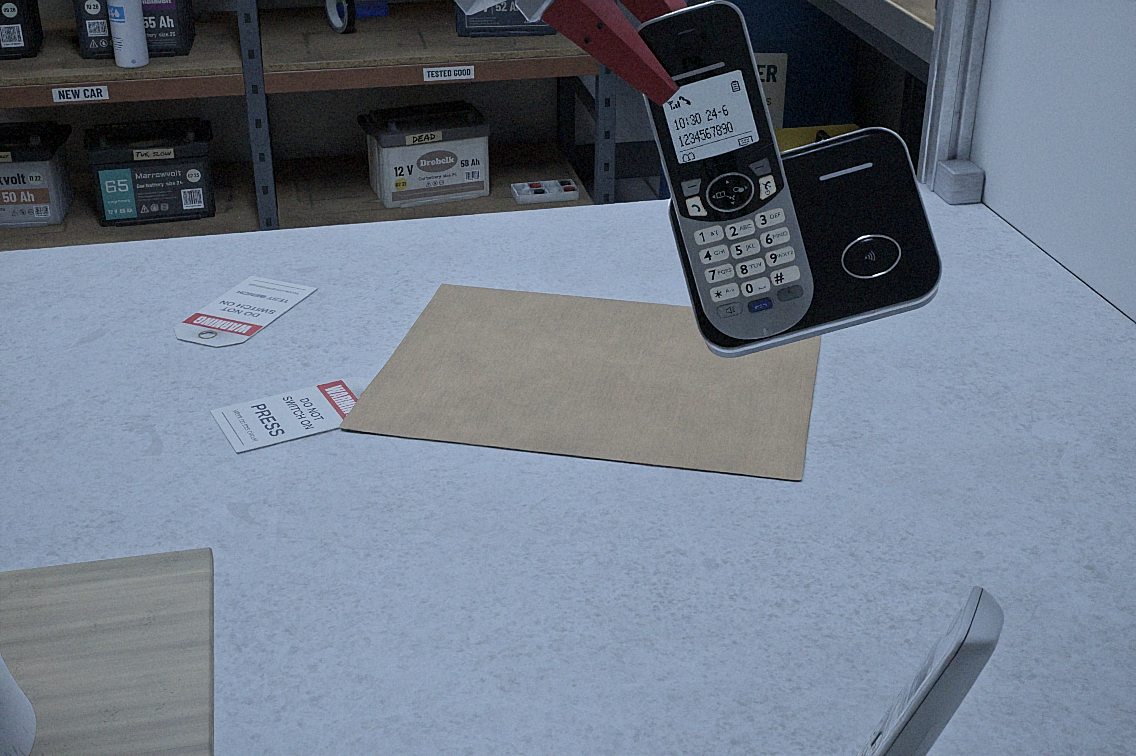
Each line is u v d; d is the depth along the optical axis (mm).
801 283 639
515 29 3283
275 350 1225
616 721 821
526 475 1051
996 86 1477
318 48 3196
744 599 922
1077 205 1350
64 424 1115
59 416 1126
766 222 632
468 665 864
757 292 639
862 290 641
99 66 3069
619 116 3824
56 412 1131
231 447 1085
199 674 834
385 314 1288
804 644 882
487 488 1036
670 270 1374
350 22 3268
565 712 828
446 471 1056
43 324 1268
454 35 3294
